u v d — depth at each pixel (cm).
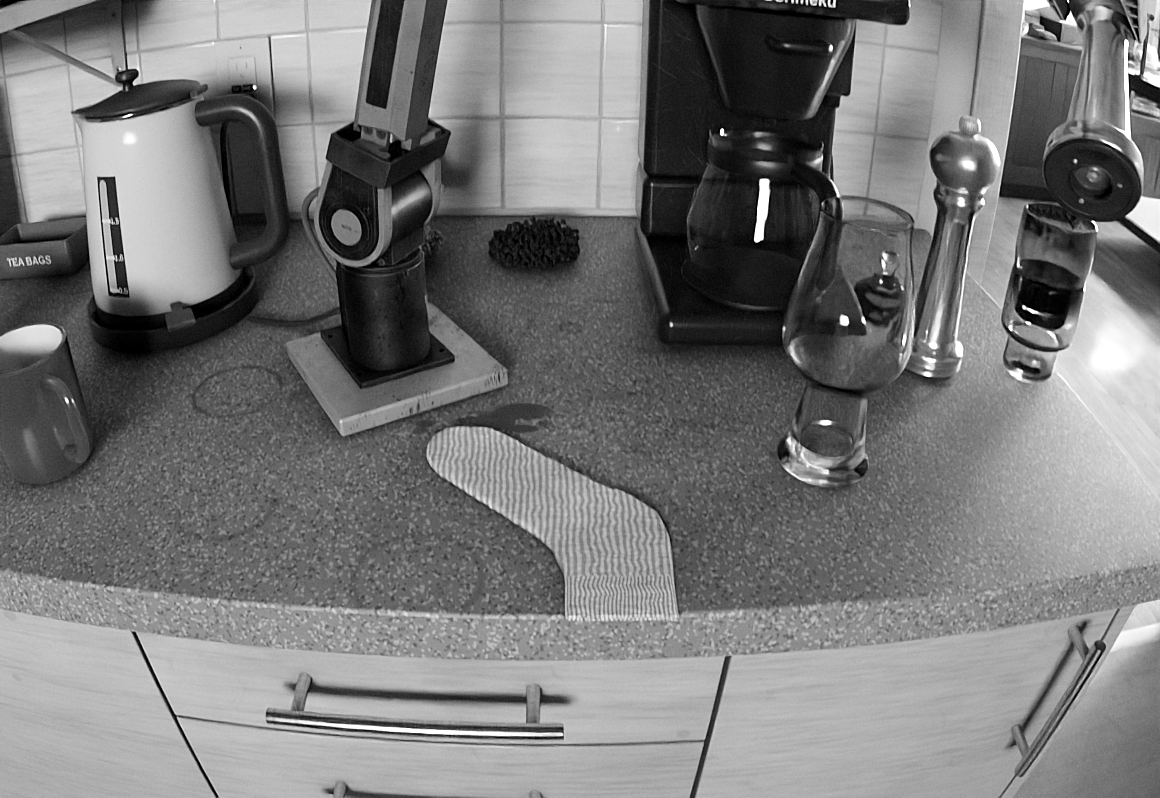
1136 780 116.7
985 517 52.5
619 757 59.8
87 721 60.0
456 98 92.8
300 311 77.8
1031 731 62.2
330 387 63.3
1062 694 59.7
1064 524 51.2
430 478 56.6
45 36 85.6
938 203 62.9
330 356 67.4
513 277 84.3
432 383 64.0
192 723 58.8
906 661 55.3
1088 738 128.3
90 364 69.0
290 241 93.0
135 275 68.4
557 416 63.3
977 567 48.3
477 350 68.4
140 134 63.9
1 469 55.0
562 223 90.6
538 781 61.5
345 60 90.1
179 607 46.2
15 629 54.3
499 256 88.8
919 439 60.6
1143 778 116.7
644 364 69.9
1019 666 56.8
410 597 47.0
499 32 89.0
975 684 57.5
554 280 83.8
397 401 61.8
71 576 46.2
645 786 62.1
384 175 54.9
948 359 67.1
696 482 56.5
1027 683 58.2
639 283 83.5
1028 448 59.3
